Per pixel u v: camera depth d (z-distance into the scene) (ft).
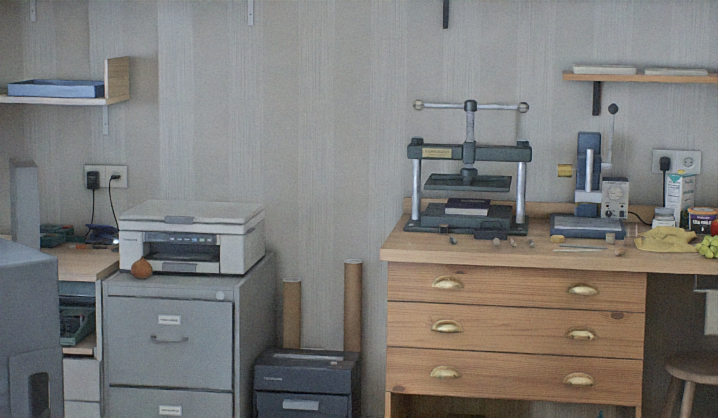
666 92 15.292
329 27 15.718
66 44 16.212
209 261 14.771
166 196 16.359
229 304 14.303
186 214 14.879
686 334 15.734
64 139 16.421
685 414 14.426
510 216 14.803
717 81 14.513
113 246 16.014
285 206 16.166
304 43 15.793
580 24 15.300
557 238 14.158
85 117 16.335
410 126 15.781
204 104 16.094
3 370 7.825
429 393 14.076
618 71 14.734
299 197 16.122
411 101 15.729
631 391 13.761
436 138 15.761
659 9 15.147
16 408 7.893
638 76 14.623
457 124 15.697
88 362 14.779
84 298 15.555
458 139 15.726
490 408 16.090
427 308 13.921
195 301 14.354
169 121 16.192
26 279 7.834
